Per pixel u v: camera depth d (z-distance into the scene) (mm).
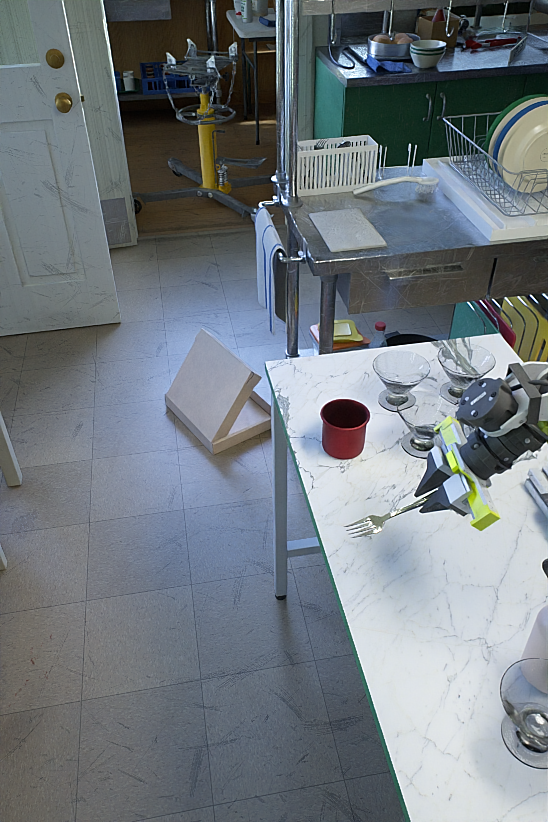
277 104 2002
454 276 1781
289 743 1673
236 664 1835
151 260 3660
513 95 3099
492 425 872
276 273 2008
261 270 2059
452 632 977
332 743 1672
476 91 3059
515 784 821
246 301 3313
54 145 2651
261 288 2102
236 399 2400
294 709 1738
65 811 1568
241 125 5414
